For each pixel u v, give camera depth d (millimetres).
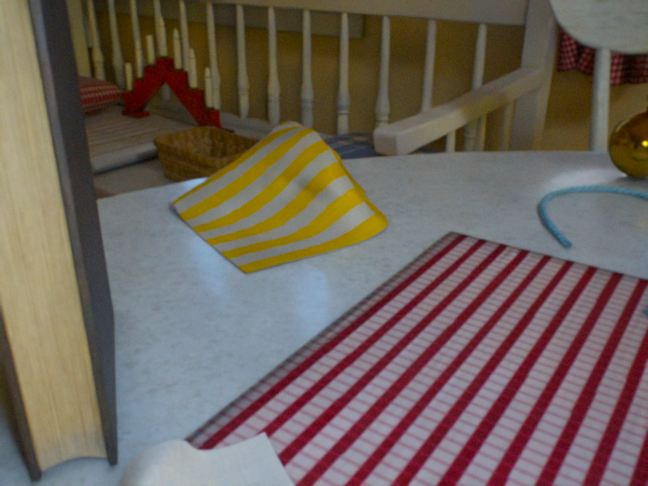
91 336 232
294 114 1942
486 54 1499
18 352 231
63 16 266
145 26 2255
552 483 251
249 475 251
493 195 547
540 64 1273
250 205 493
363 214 470
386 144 941
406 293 386
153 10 2176
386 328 351
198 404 295
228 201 499
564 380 310
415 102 1662
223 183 509
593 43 813
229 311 371
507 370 317
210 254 440
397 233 473
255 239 460
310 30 1782
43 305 230
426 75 1453
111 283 401
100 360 238
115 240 460
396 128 947
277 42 1893
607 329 351
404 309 369
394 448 267
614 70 1214
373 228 468
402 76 1662
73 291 228
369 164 624
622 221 495
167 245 453
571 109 1417
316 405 292
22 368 234
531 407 292
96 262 276
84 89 1955
